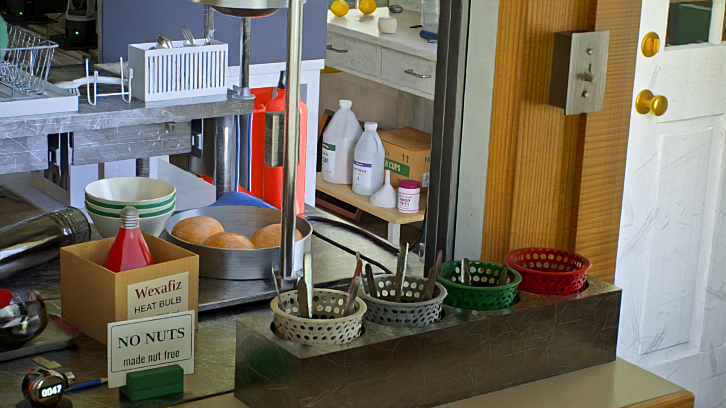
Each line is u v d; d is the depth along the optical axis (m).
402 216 4.972
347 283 2.227
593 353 1.968
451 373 1.823
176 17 4.337
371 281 1.796
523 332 1.879
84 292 1.985
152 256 2.018
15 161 3.503
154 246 2.085
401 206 5.009
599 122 2.074
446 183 2.155
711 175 3.763
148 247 2.015
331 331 1.728
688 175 3.695
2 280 2.198
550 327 1.906
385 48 4.851
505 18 2.000
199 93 3.715
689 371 3.895
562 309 1.911
